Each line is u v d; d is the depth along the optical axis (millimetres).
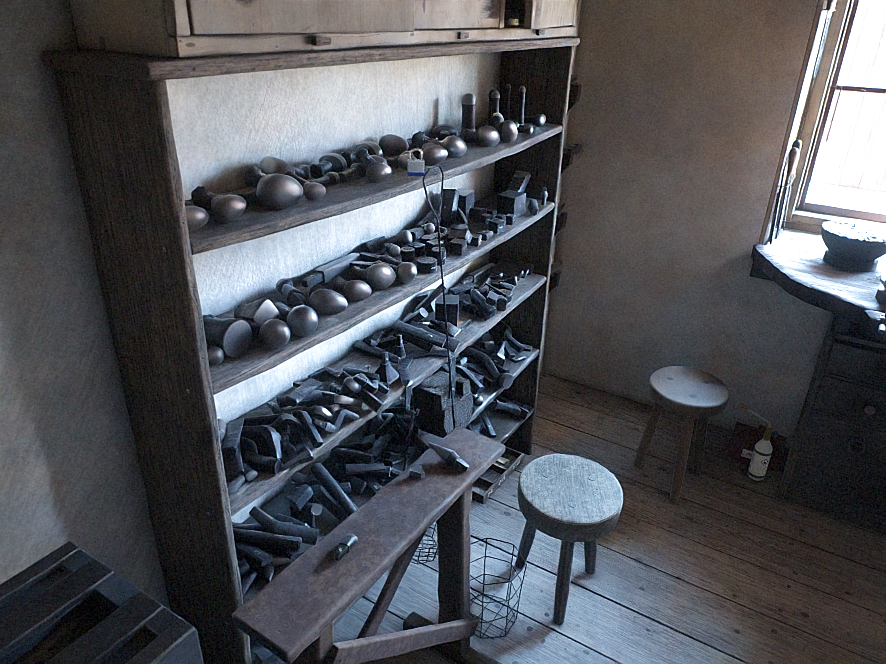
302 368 1779
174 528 1405
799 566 2306
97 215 1129
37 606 847
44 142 1071
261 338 1299
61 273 1149
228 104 1357
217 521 1294
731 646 2006
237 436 1425
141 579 1483
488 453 1630
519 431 2809
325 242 1728
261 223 1188
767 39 2419
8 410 1131
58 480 1246
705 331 2936
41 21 1022
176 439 1263
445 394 1955
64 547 938
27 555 1230
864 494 2439
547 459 2129
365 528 1386
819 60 2473
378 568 1293
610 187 2930
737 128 2577
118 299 1191
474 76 2150
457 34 1548
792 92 2438
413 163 1593
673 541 2396
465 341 2022
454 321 2054
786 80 2434
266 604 1205
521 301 2315
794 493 2585
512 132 1939
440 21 1483
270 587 1240
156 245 1069
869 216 2774
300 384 1723
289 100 1496
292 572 1274
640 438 2968
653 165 2797
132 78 938
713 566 2294
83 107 1040
